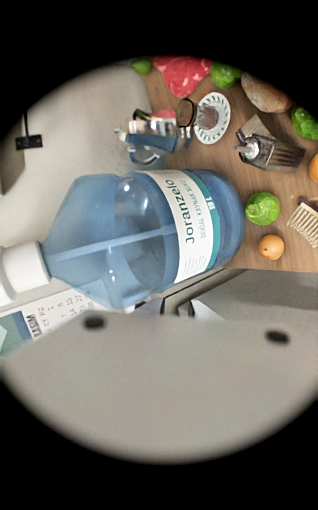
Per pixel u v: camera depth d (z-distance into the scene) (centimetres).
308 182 27.8
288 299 46.1
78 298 47.3
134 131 38.3
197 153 46.6
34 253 26.5
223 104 34.5
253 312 45.1
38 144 41.1
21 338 39.9
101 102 49.2
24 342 40.3
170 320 5.5
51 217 44.0
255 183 36.2
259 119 30.3
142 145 42.5
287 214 32.6
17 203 39.8
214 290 66.4
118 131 39.0
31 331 41.2
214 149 41.8
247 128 33.4
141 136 39.9
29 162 40.6
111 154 51.6
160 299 15.3
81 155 47.2
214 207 33.2
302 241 31.6
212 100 36.2
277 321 38.5
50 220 43.9
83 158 47.6
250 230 40.6
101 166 50.2
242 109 32.7
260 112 30.1
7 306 38.8
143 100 56.4
